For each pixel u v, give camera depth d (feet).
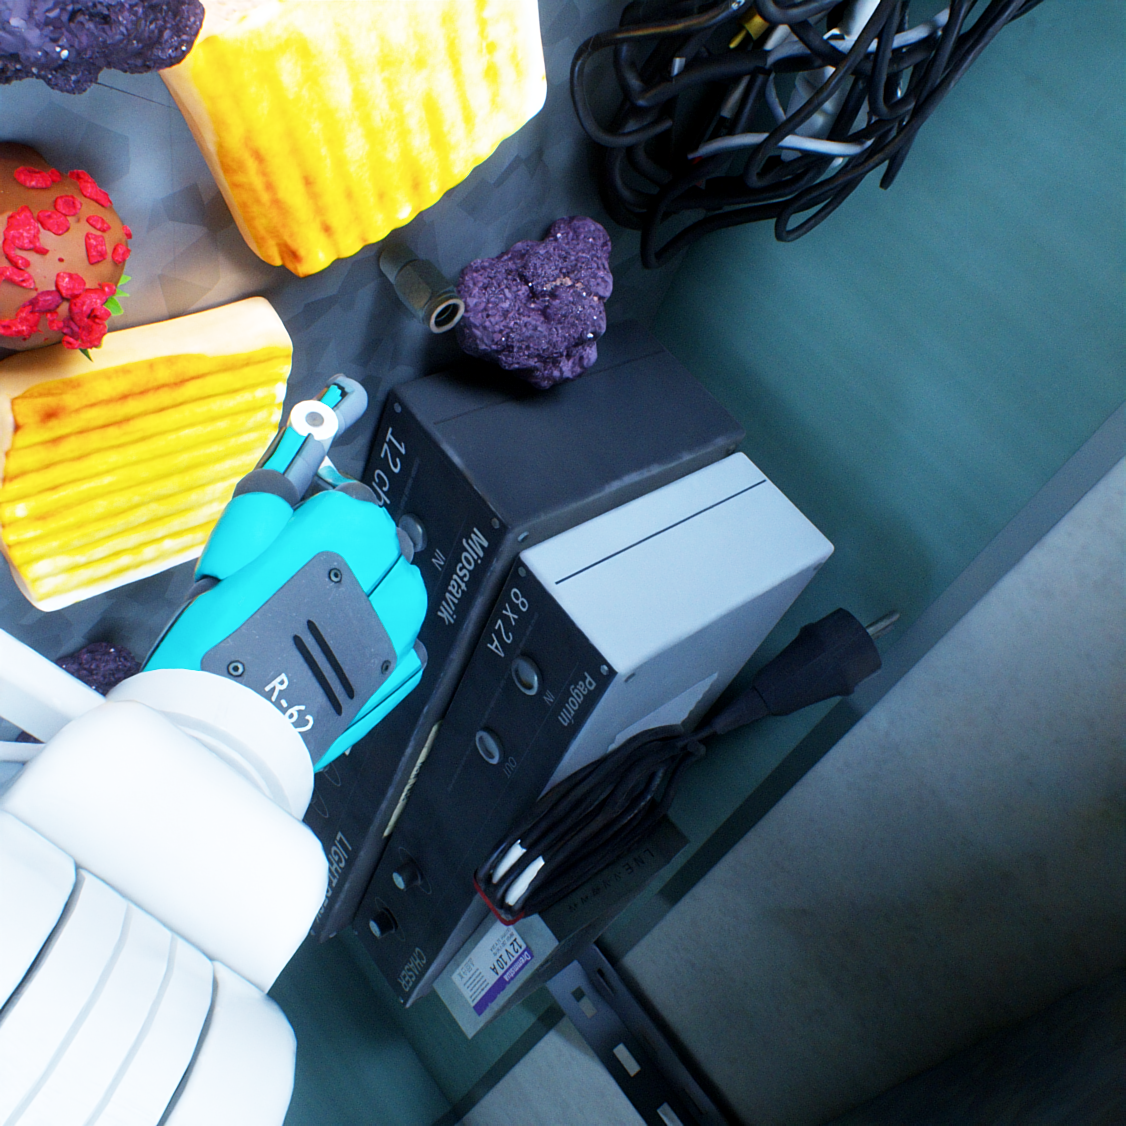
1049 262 1.431
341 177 1.098
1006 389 1.528
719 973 2.440
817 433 1.777
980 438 1.580
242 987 0.552
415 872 2.025
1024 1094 1.484
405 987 2.293
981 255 1.491
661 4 1.187
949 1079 1.850
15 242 0.868
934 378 1.600
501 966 2.104
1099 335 1.416
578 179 1.474
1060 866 1.723
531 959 2.032
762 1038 2.406
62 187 0.916
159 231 1.096
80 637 1.522
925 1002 2.024
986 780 1.769
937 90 1.157
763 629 1.754
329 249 1.164
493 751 1.675
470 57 1.084
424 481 1.538
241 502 0.796
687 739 1.709
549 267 1.426
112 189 1.026
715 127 1.537
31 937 0.466
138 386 1.136
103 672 1.504
